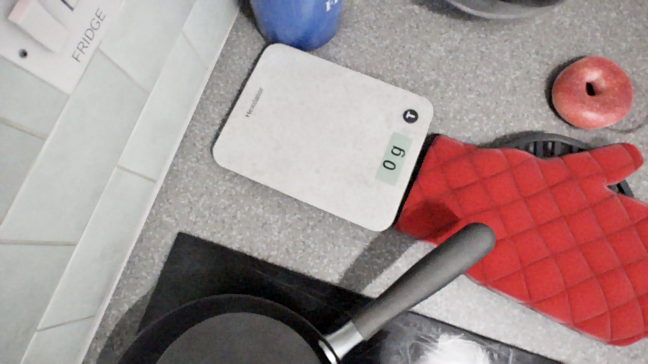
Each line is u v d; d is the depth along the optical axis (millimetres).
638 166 359
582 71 395
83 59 233
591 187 355
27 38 194
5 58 189
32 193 238
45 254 265
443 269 296
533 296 331
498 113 408
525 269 333
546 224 345
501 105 410
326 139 383
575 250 339
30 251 251
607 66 396
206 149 400
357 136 383
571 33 432
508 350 342
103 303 358
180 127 399
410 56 426
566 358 346
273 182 371
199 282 359
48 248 266
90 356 349
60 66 219
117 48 271
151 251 373
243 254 366
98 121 276
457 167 367
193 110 411
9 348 259
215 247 368
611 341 335
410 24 437
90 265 320
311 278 360
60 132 245
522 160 362
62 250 281
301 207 383
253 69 423
